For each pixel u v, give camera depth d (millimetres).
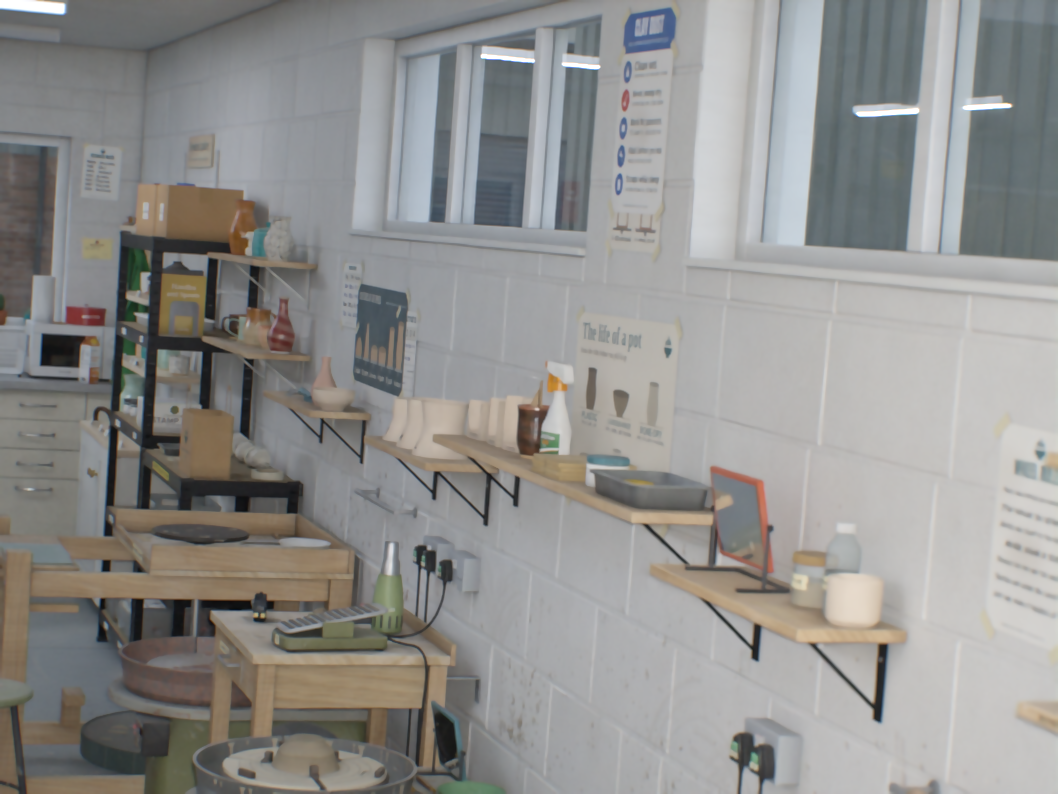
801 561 3577
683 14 4431
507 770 5275
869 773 3535
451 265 5927
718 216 4367
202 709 5933
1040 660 3072
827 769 3676
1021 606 3121
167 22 9502
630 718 4531
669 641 4359
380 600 5686
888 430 3525
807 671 3762
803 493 3811
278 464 7883
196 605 6882
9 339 11245
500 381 5463
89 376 10818
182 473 7502
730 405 4121
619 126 4741
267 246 7464
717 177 4359
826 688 3692
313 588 6624
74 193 11288
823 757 3692
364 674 5416
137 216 8929
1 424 10710
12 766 6381
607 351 4749
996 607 3185
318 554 6607
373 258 6731
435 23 6314
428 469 5378
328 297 7259
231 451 7443
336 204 7212
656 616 4421
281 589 6594
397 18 6574
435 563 5766
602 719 4686
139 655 6301
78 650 8879
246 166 8694
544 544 5092
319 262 7407
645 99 4602
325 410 6651
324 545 6666
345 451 6944
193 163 9798
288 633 5426
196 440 7400
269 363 8109
